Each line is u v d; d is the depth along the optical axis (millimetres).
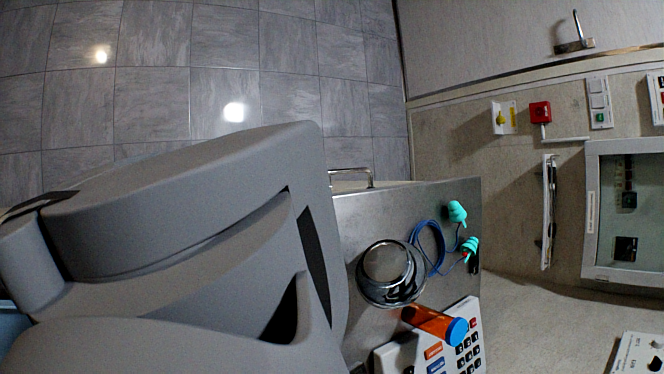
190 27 1058
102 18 851
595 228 786
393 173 1654
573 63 895
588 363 511
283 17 1289
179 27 1032
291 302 51
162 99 1012
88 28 823
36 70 715
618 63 737
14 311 142
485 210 1334
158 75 999
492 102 1159
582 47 851
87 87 845
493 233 1300
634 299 693
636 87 699
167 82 1020
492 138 1274
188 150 68
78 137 835
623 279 681
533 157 1110
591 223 799
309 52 1366
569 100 946
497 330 802
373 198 381
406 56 1672
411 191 421
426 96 1582
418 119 1653
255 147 57
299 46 1337
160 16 985
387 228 395
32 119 722
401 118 1696
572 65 901
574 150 952
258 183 57
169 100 1027
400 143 1687
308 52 1363
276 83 1275
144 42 959
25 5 634
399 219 407
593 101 851
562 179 1005
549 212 988
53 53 750
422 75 1589
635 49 668
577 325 695
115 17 881
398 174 1676
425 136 1622
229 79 1159
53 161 779
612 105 795
